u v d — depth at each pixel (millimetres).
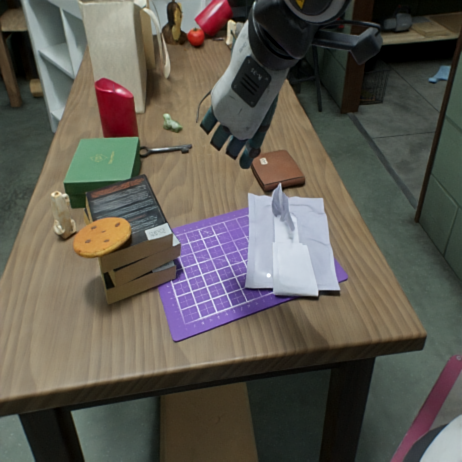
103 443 1352
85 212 761
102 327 635
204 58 1442
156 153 997
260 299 667
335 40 440
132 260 653
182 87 1271
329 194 875
